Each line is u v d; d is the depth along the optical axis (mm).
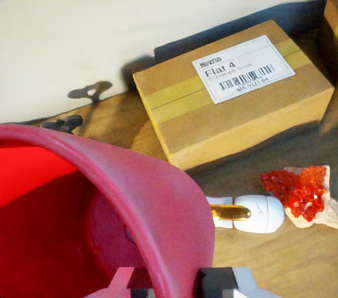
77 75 440
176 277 78
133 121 459
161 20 407
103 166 81
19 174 131
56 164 138
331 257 332
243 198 319
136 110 468
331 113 414
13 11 345
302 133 407
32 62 403
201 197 153
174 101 369
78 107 491
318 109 369
